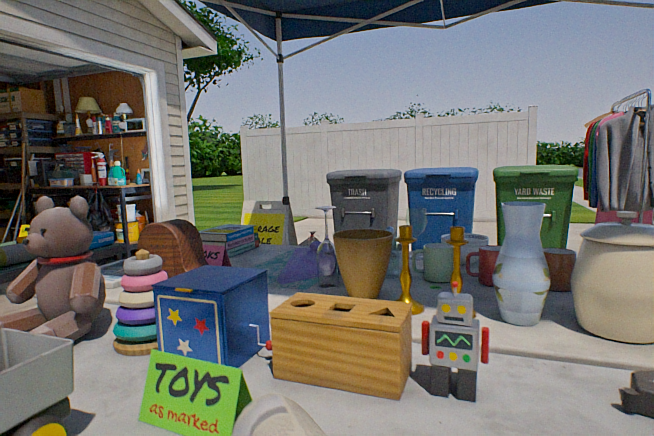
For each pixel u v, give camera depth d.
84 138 5.000
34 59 4.421
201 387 0.514
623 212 0.747
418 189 3.509
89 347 0.773
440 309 0.564
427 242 3.581
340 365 0.595
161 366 0.546
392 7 2.781
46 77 5.090
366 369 0.581
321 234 6.356
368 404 0.564
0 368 0.523
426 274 1.134
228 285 0.661
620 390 0.581
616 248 0.714
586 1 2.364
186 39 4.811
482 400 0.566
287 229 3.254
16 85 5.777
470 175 3.314
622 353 0.689
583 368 0.644
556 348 0.714
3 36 3.159
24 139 5.032
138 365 0.697
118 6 3.989
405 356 0.601
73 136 5.058
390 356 0.565
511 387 0.596
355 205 3.743
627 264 0.703
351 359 0.587
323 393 0.595
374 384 0.580
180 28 4.607
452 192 3.415
